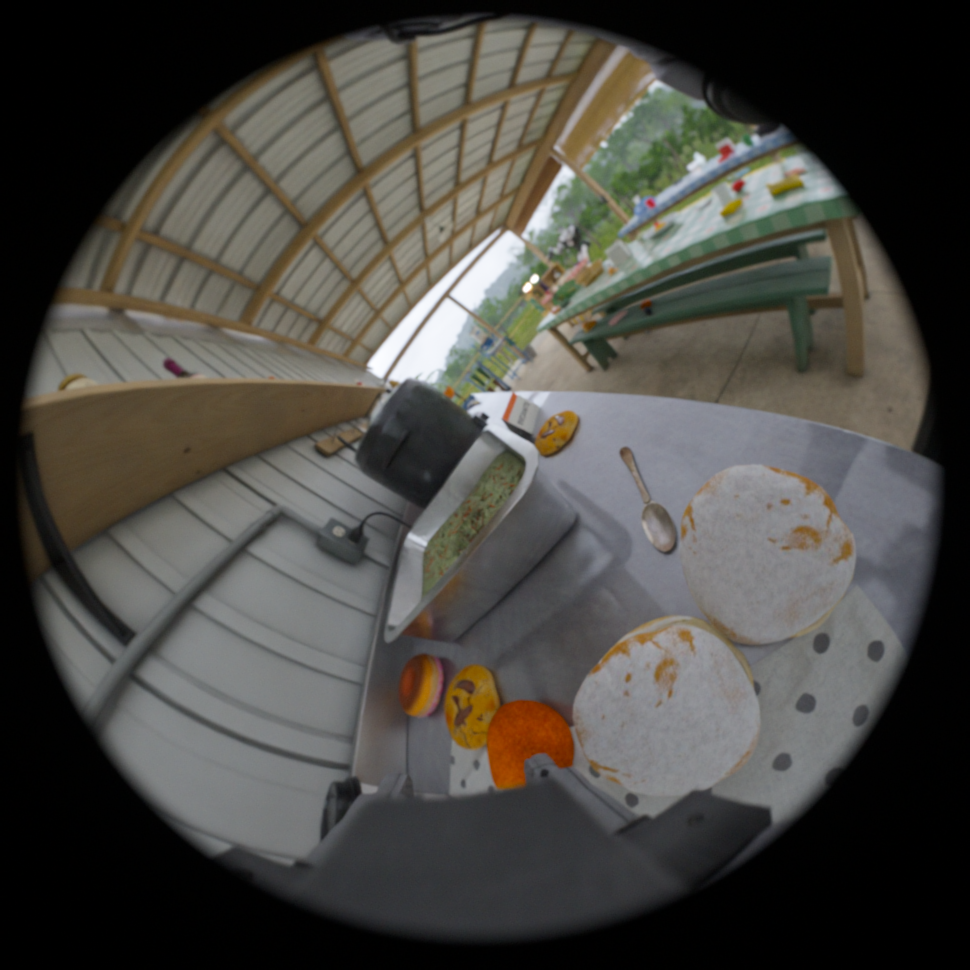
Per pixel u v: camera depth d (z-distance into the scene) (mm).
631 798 56
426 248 2671
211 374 577
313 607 347
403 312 4184
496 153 1514
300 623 304
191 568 216
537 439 405
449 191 1756
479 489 404
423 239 2462
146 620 114
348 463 884
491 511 321
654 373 1381
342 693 255
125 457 130
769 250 380
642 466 207
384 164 887
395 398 492
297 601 332
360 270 2070
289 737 152
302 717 188
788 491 53
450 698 210
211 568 228
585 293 1346
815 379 410
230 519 337
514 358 6720
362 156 777
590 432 312
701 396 966
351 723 223
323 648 298
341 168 775
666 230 722
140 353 296
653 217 1289
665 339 1412
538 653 187
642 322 1110
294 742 151
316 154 552
